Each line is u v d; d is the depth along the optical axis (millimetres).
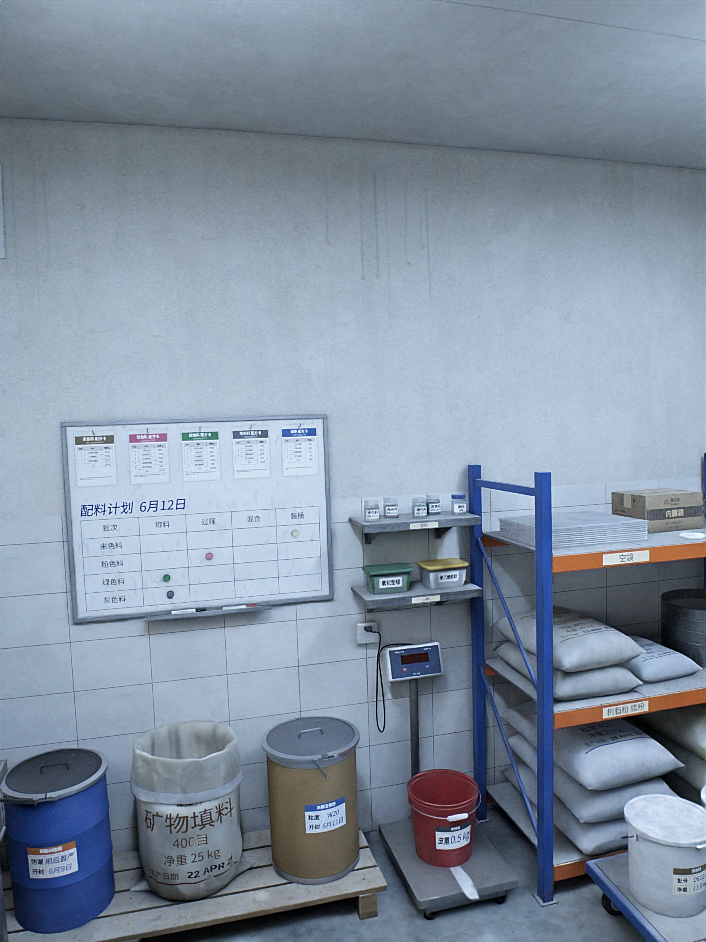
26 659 2579
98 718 2659
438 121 2639
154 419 2630
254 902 2367
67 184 2520
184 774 2320
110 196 2561
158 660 2705
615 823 2544
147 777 2339
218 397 2706
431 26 1990
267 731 2638
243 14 1899
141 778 2351
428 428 2936
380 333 2858
